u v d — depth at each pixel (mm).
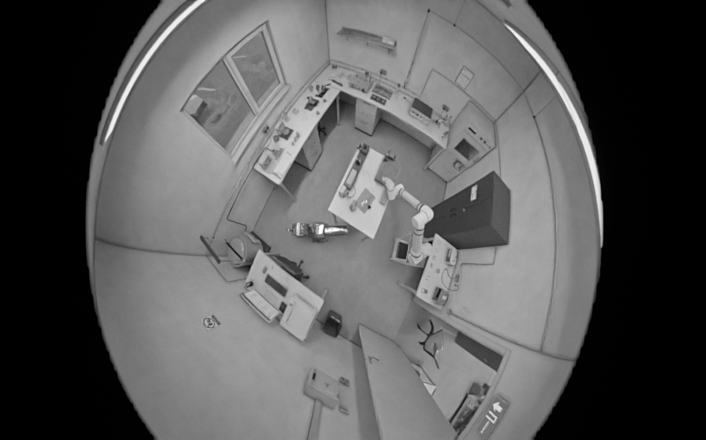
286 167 2138
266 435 476
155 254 831
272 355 1235
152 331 355
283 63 1668
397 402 957
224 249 2193
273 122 2174
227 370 737
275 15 1009
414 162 3138
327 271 2728
